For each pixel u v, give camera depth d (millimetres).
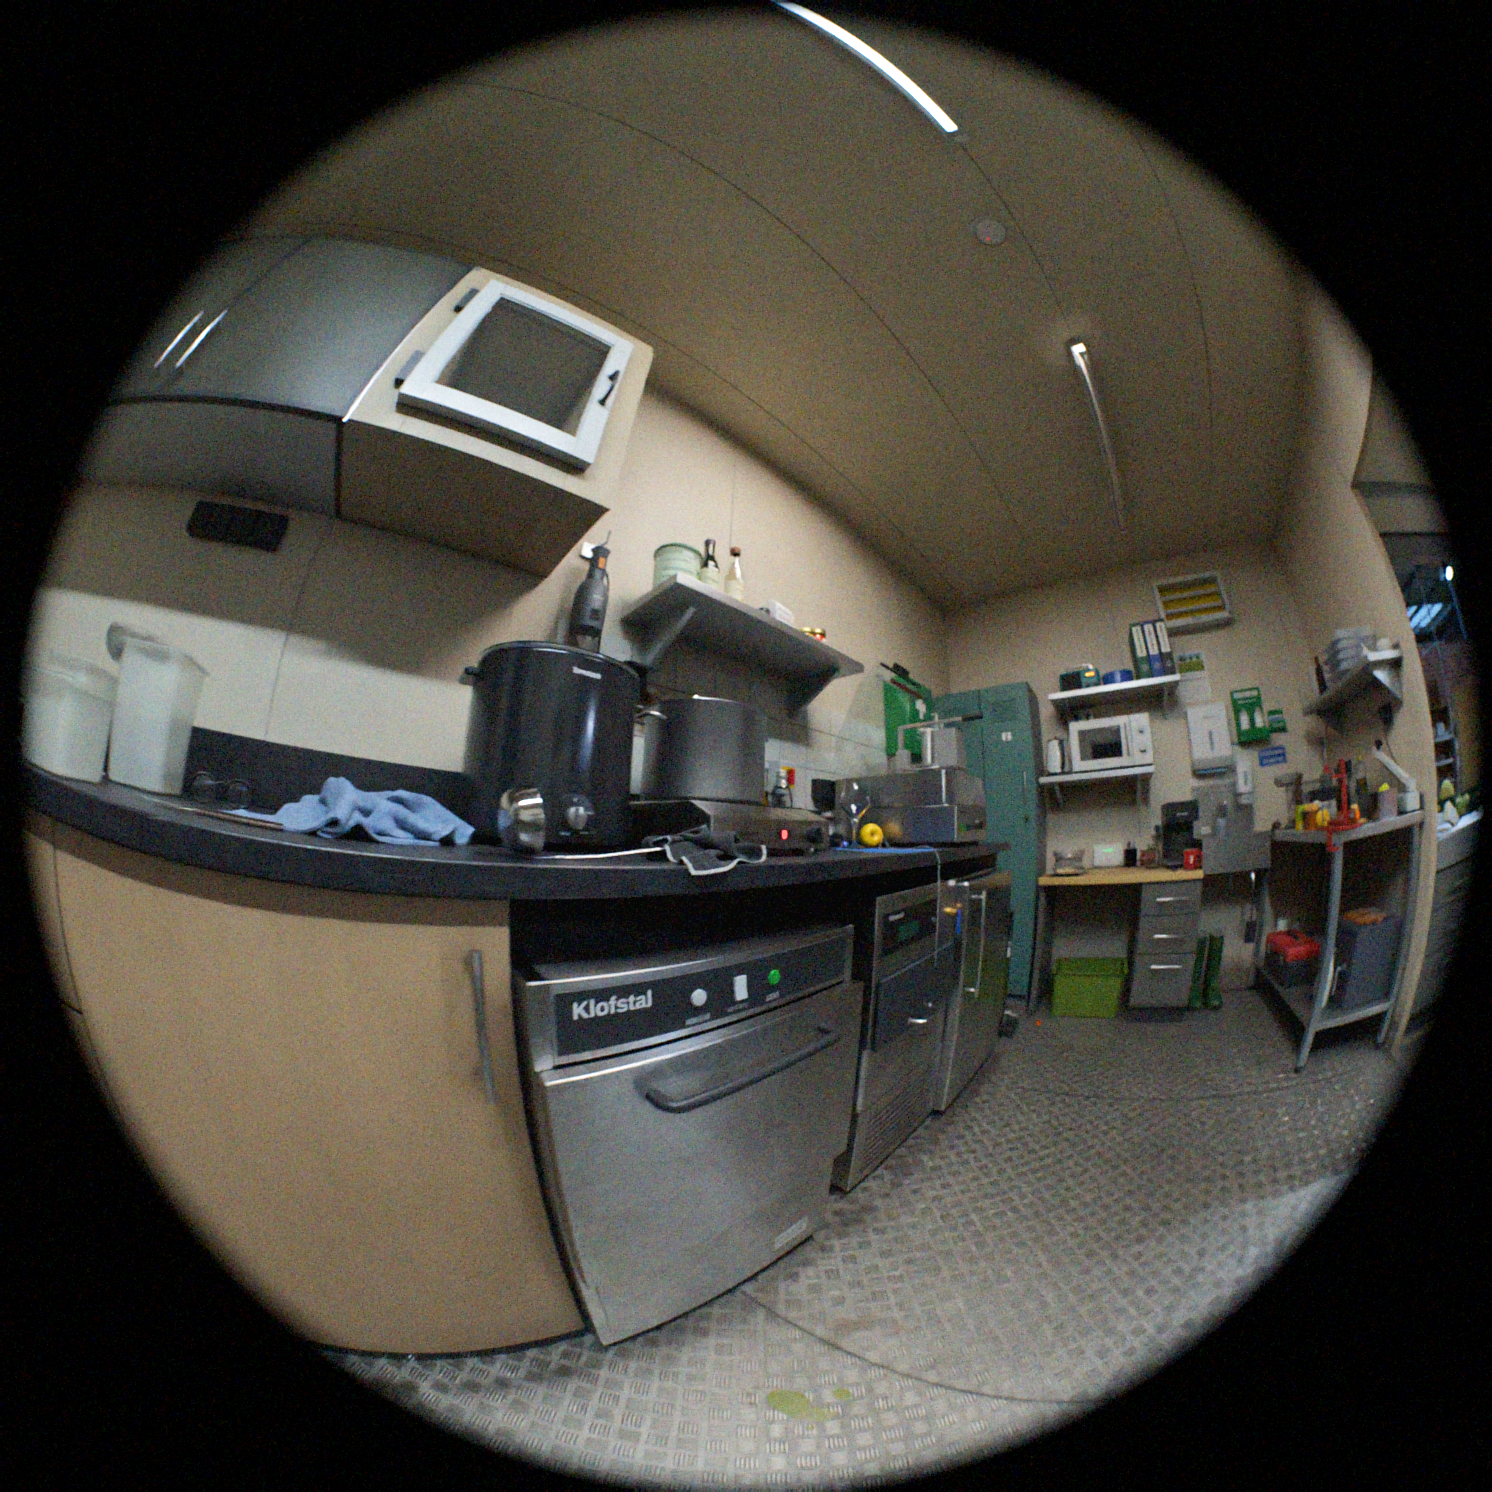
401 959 318
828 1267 533
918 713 2171
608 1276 301
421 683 810
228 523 400
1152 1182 447
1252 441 761
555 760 636
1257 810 1358
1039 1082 1185
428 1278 176
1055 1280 304
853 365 1220
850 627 2051
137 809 115
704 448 1493
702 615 1166
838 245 742
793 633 1281
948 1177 799
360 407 413
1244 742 1443
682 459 1410
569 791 644
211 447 258
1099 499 1600
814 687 1571
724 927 744
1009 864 2155
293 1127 167
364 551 702
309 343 295
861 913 939
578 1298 297
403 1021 303
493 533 823
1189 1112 628
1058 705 2262
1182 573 1765
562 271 783
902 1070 971
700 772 890
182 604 355
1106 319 692
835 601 1987
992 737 2334
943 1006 1165
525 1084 382
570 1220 306
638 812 899
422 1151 266
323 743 642
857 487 1901
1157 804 1852
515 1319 213
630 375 829
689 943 620
